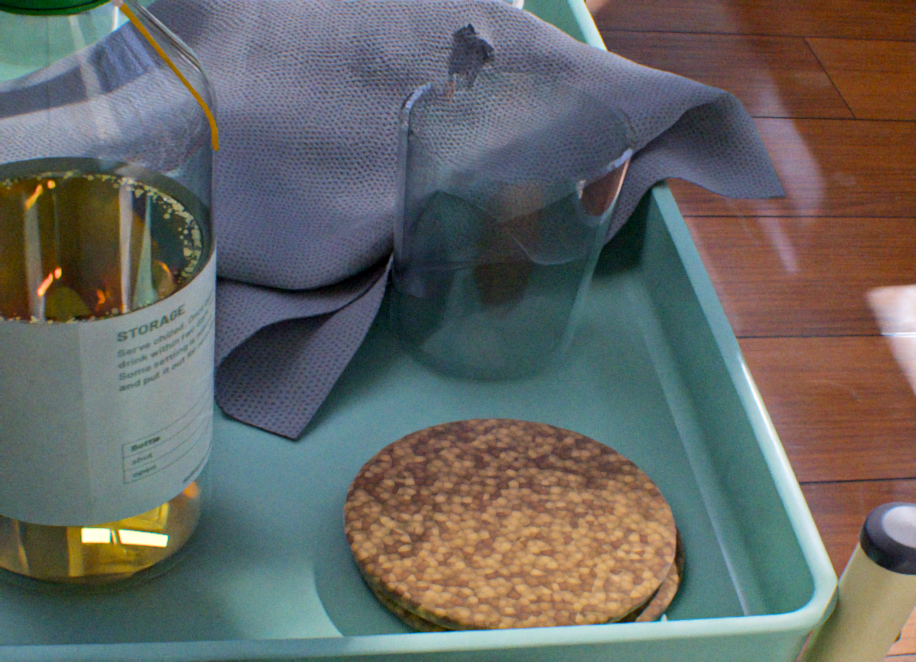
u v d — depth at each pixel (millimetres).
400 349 548
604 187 589
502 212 567
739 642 427
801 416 1445
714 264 1607
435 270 573
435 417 524
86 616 447
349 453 508
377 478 483
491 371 544
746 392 492
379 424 519
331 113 585
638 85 600
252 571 467
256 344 531
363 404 526
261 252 535
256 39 596
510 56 617
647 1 2025
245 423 514
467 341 555
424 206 549
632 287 585
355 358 542
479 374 542
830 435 1429
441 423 506
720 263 1609
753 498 481
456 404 530
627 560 467
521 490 485
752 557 482
